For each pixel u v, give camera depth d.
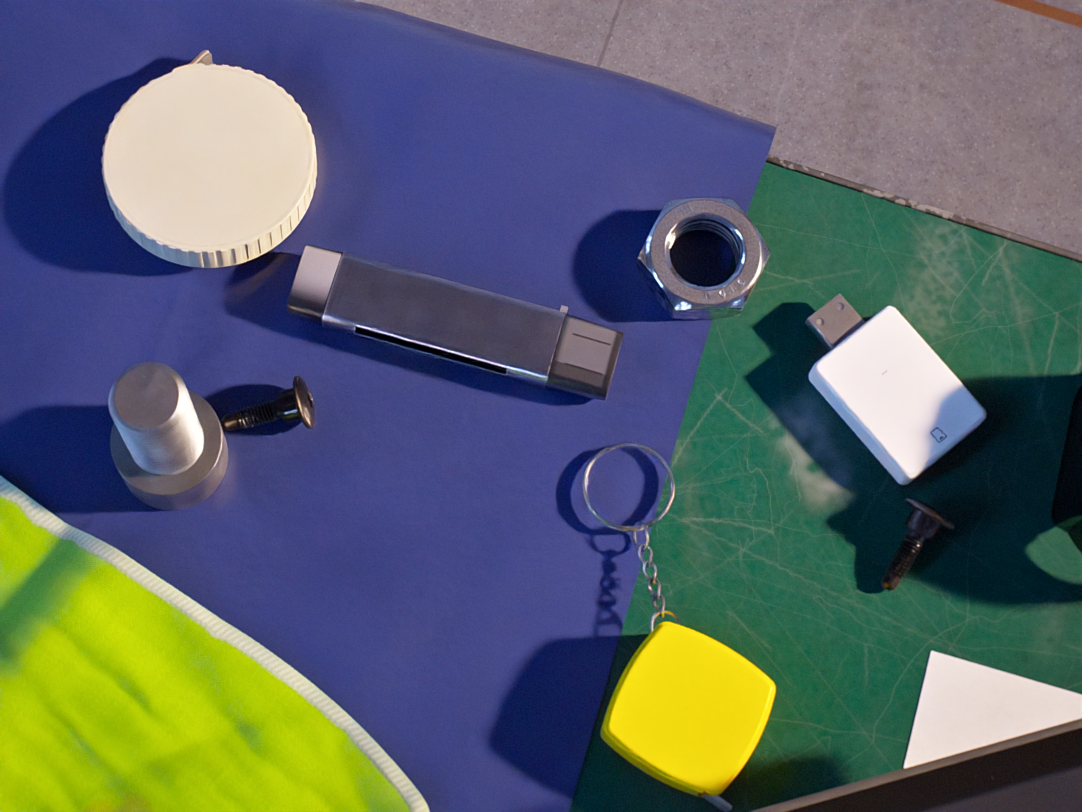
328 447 0.646
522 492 0.642
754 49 1.559
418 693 0.623
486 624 0.630
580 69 0.692
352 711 0.622
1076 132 1.542
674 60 1.555
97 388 0.649
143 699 0.618
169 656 0.622
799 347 0.658
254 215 0.648
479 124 0.673
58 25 0.682
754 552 0.638
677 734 0.604
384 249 0.664
